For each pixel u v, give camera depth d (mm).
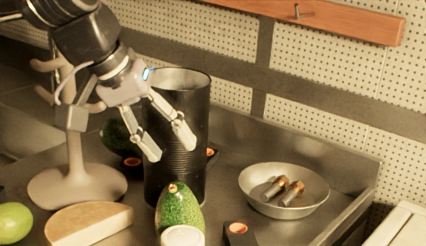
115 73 512
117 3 1023
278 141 935
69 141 786
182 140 588
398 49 756
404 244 721
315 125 895
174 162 750
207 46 948
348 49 800
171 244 618
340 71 824
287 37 849
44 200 792
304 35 831
